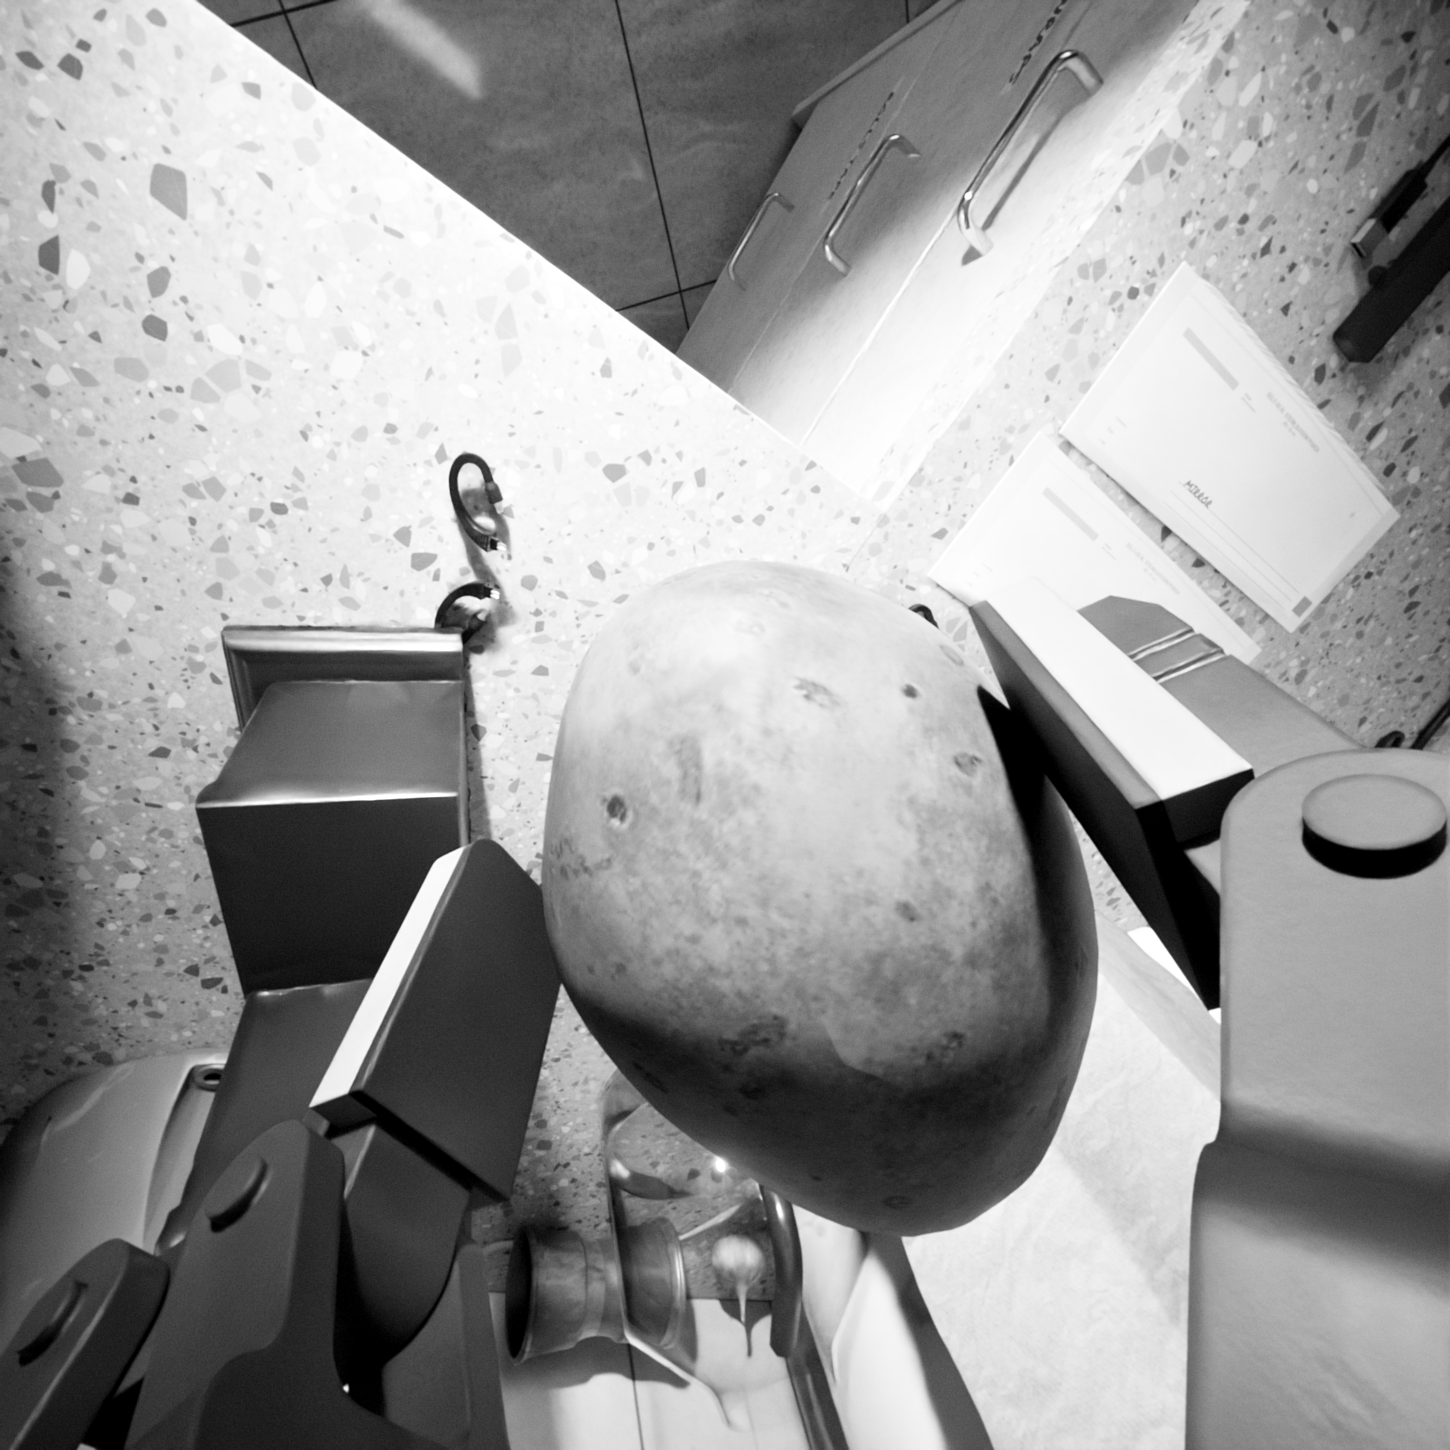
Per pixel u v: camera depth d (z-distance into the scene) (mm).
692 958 68
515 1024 85
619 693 77
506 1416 596
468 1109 73
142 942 402
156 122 247
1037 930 69
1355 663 523
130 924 395
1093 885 580
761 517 365
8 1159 423
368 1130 65
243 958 280
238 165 257
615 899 72
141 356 276
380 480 317
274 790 256
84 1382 55
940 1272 310
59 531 298
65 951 394
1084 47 443
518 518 338
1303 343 388
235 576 322
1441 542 484
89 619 317
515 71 933
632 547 357
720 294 957
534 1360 641
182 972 418
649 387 323
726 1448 668
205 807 245
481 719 384
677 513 354
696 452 342
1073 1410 257
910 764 69
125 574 311
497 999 84
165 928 401
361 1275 59
